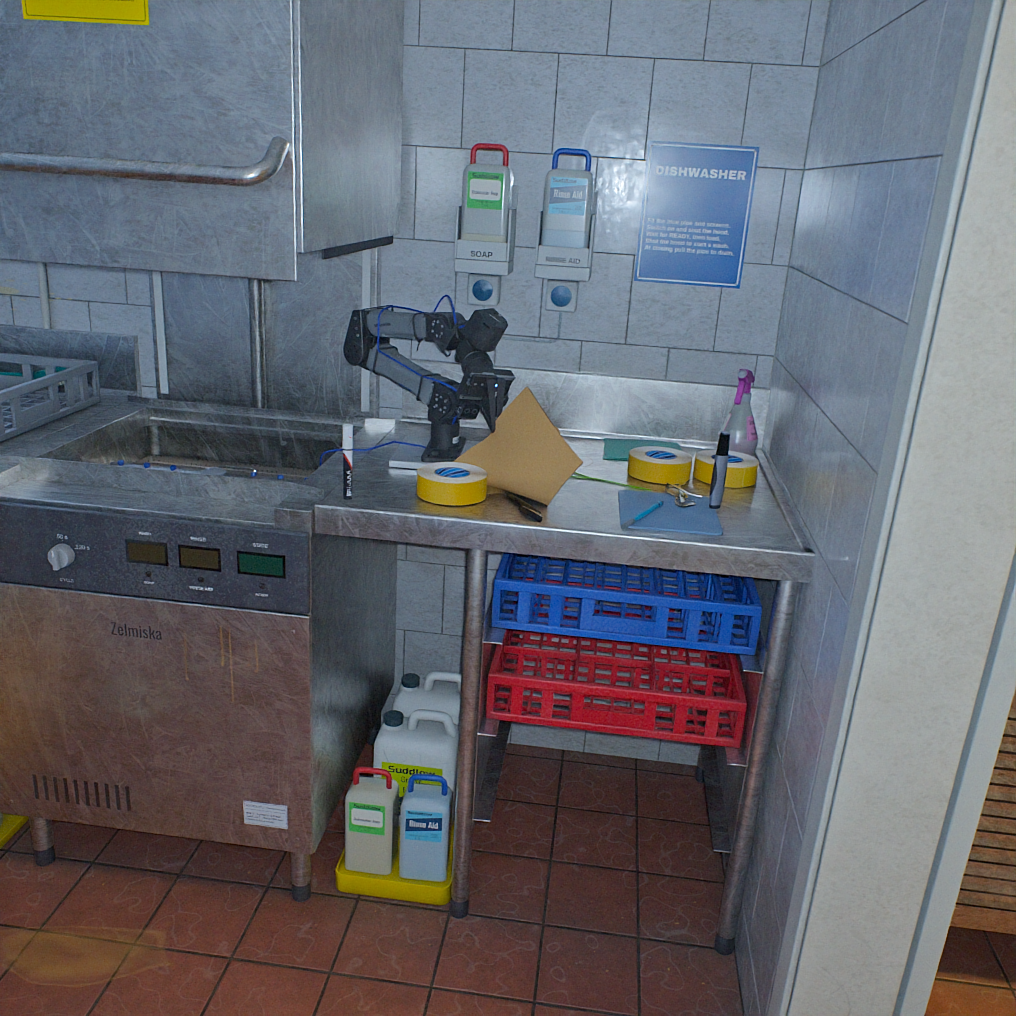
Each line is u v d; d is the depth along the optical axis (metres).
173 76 1.416
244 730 1.794
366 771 1.972
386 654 2.393
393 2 1.863
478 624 1.725
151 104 1.433
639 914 2.003
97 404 2.245
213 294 2.214
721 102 1.988
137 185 1.477
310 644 1.719
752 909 1.794
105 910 1.922
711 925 1.986
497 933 1.928
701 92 1.986
